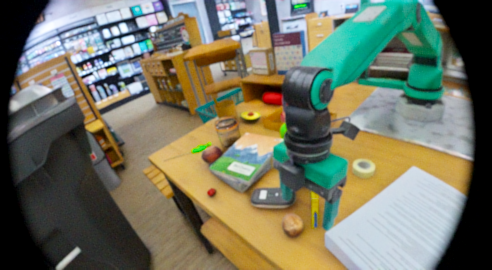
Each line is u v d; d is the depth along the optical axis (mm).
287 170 291
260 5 6946
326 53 261
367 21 282
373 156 564
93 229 811
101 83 4831
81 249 769
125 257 965
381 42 279
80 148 754
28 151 554
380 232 349
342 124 325
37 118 571
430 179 410
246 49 4380
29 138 555
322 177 267
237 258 908
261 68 1023
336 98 936
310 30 3820
